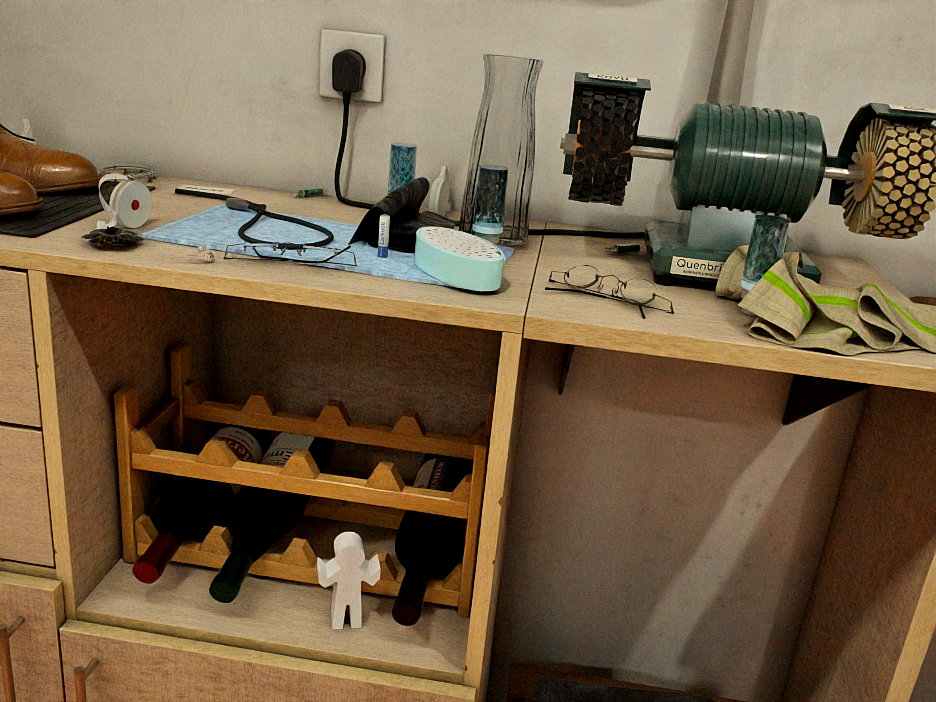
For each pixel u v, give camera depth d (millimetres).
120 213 908
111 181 1117
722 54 1014
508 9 1067
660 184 1115
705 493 1258
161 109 1167
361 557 949
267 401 1124
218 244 886
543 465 1277
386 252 893
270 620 982
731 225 908
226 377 1284
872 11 1016
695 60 1059
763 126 876
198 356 1217
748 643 1336
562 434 1255
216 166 1184
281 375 1271
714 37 1047
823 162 876
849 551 1156
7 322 852
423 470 1140
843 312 799
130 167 1182
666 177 1111
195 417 1141
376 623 994
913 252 1104
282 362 1263
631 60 1069
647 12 1048
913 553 967
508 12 1068
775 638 1327
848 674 1104
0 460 910
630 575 1322
